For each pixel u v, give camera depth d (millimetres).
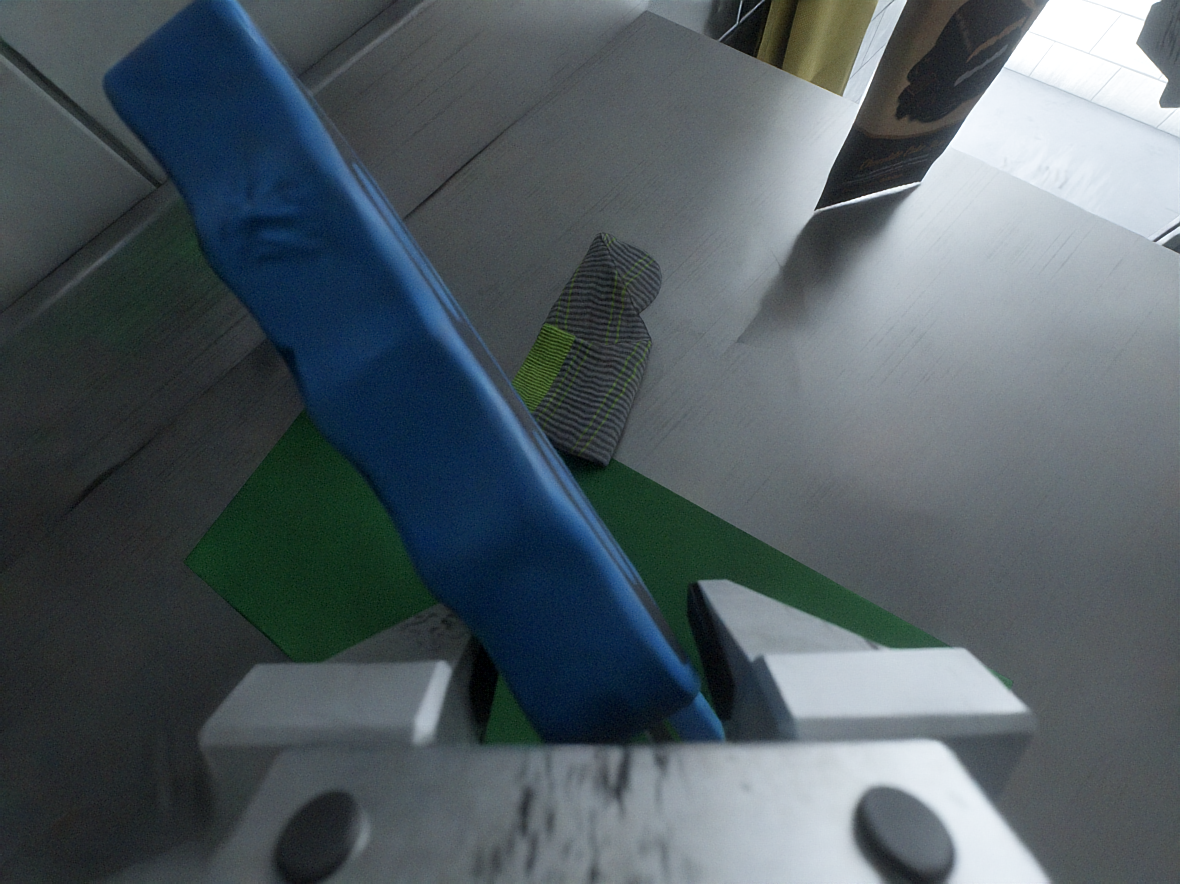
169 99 60
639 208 320
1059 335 255
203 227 59
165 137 62
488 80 322
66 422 269
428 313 58
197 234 60
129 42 204
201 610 273
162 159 63
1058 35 1303
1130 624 211
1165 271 259
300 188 57
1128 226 1220
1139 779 193
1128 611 212
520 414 73
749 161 321
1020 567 224
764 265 294
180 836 236
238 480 296
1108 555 220
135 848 237
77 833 243
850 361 267
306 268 60
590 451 250
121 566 289
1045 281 266
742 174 318
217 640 266
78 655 274
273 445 301
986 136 1365
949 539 232
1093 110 1344
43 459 272
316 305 61
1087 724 202
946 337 264
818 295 282
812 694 51
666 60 362
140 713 259
